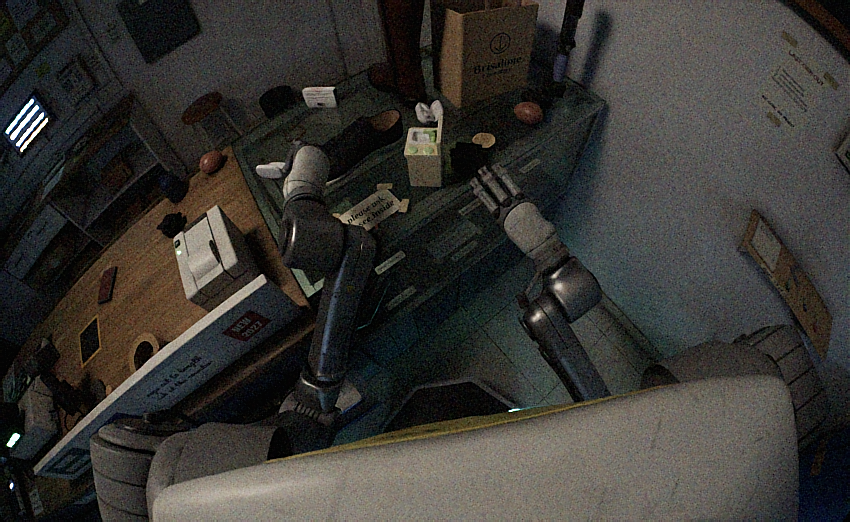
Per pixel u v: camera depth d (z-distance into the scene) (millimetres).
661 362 168
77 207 1323
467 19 588
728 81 478
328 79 2444
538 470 79
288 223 383
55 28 646
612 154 972
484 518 73
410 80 741
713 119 578
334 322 453
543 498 74
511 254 1326
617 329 1404
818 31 175
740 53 404
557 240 495
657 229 962
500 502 75
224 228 539
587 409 95
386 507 76
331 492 79
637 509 66
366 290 478
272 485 80
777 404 70
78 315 585
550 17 821
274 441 198
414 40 646
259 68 1973
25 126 776
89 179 1452
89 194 1506
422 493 78
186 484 80
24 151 846
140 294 615
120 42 1095
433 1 641
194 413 482
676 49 556
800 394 92
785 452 57
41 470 225
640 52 656
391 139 702
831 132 264
